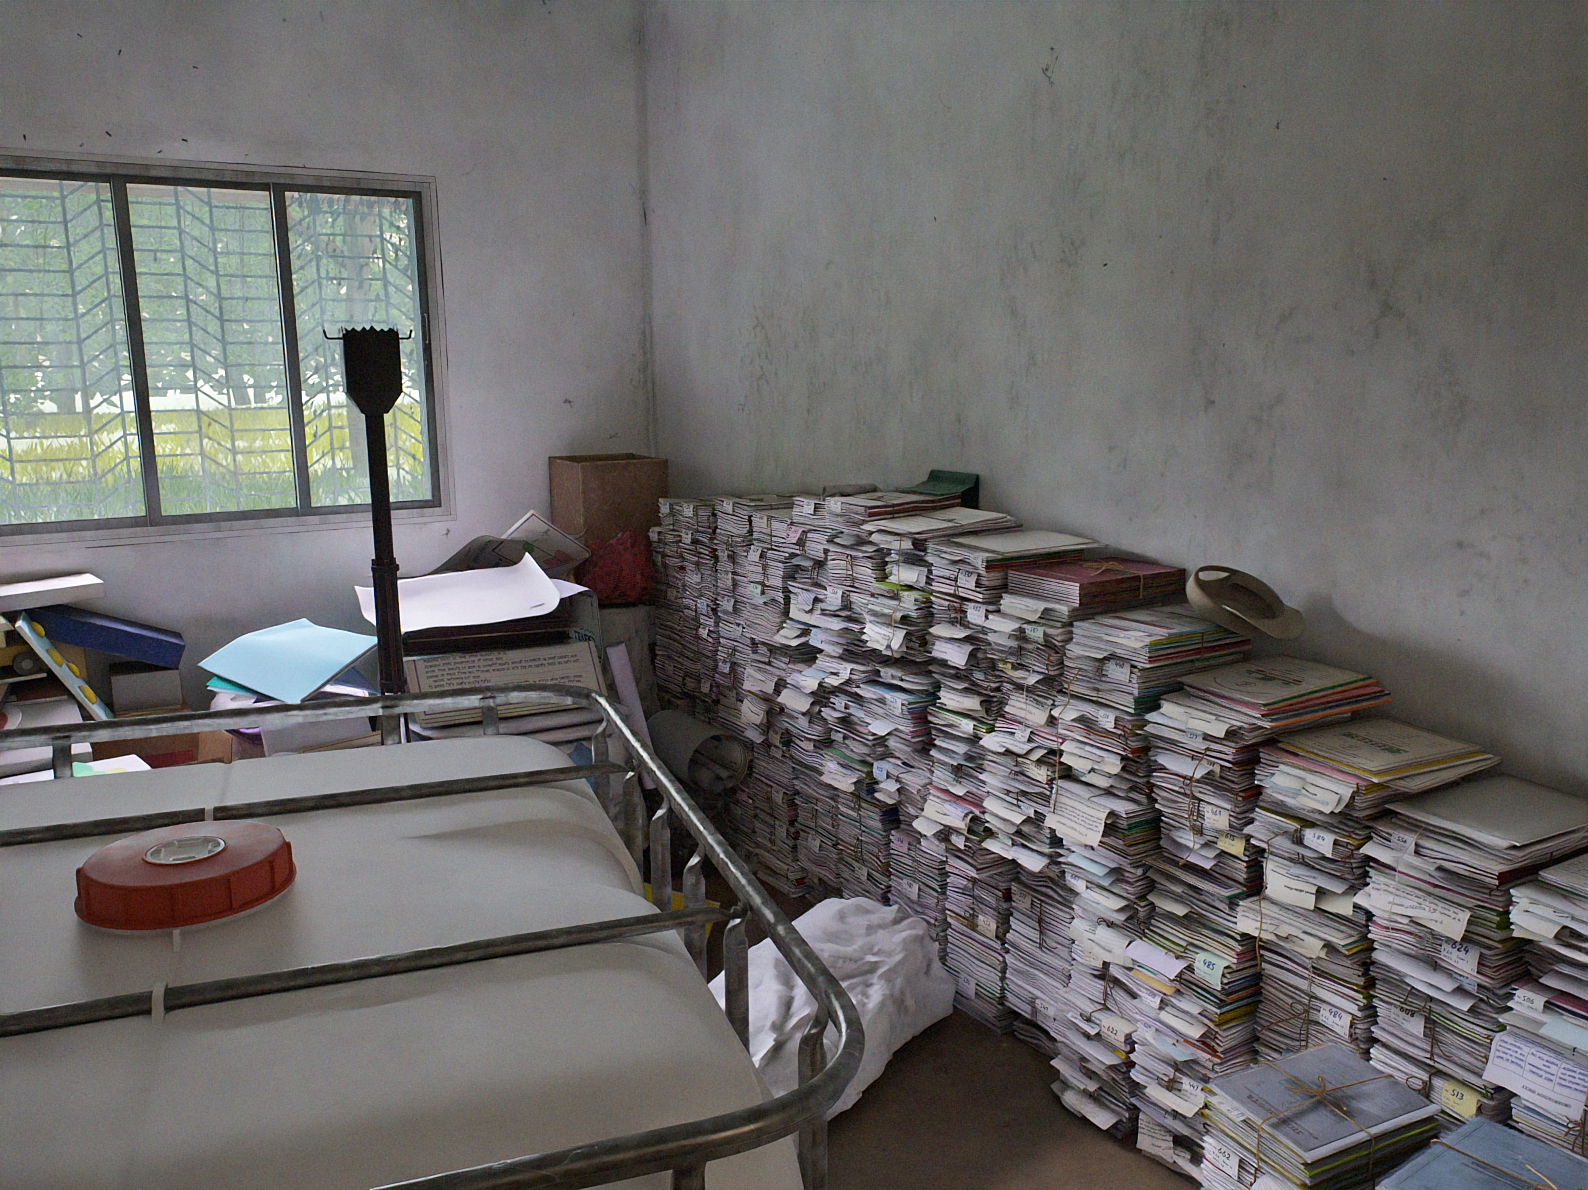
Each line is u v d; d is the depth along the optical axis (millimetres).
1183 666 2754
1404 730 2552
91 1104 967
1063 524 3383
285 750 3601
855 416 4135
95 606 4429
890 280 3904
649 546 4977
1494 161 2354
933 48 3626
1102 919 2922
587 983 1137
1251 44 2756
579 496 4830
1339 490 2686
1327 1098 2230
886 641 3348
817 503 3842
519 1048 1033
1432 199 2457
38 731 1816
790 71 4243
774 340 4503
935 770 3364
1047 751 2968
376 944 1218
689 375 5066
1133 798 2793
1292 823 2428
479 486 5044
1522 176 2316
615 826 4099
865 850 3755
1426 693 2571
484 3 4786
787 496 4301
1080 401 3285
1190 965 2652
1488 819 2221
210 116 4386
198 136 4377
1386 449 2587
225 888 1261
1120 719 2722
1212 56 2842
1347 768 2347
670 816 4284
